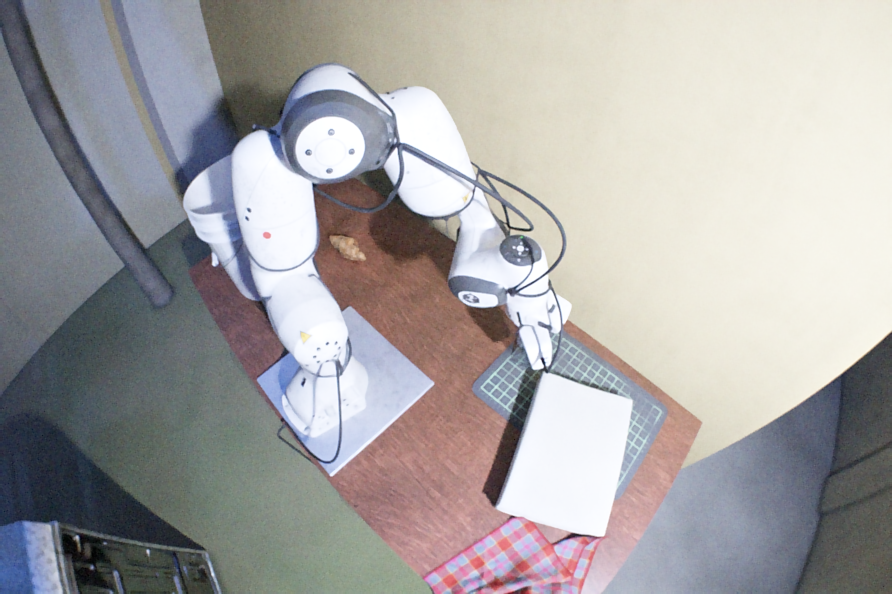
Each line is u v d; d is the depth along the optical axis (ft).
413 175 1.439
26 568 0.966
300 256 1.594
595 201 2.646
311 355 1.748
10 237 3.964
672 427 2.647
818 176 1.249
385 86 3.394
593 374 2.952
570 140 2.455
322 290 1.890
